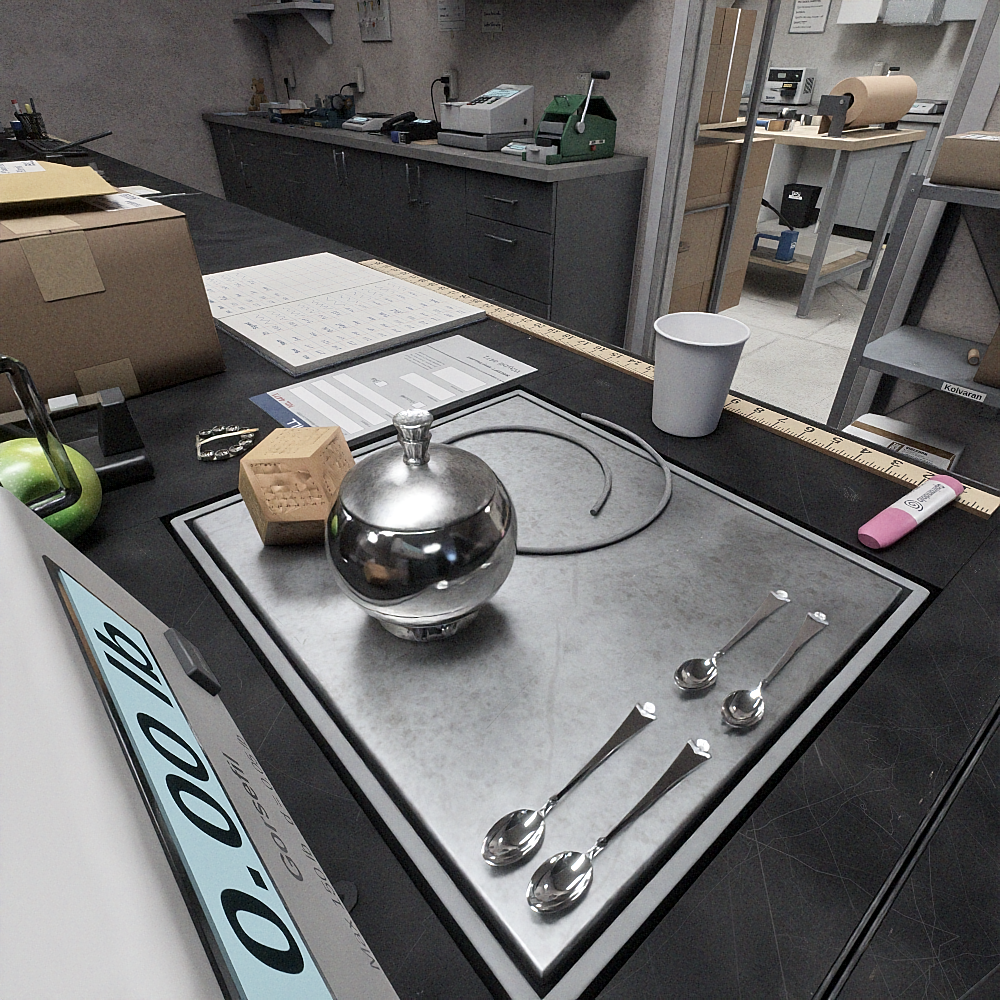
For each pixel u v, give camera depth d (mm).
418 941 244
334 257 1032
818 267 3489
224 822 106
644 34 2312
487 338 768
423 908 254
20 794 84
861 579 416
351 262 1008
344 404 618
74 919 71
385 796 293
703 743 314
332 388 648
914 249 1921
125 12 3786
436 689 342
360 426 582
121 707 104
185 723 128
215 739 143
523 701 336
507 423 590
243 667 353
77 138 3895
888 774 302
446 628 370
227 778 129
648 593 404
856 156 3240
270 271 963
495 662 357
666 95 2328
